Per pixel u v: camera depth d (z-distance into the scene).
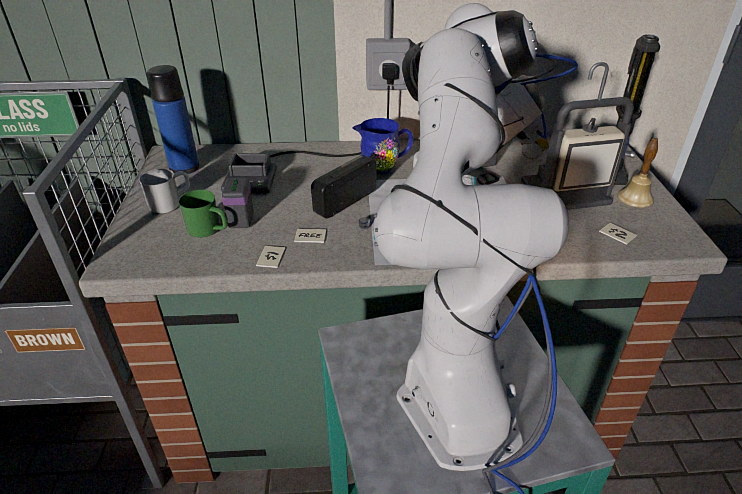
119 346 1.498
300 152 1.547
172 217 1.305
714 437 1.757
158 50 1.438
